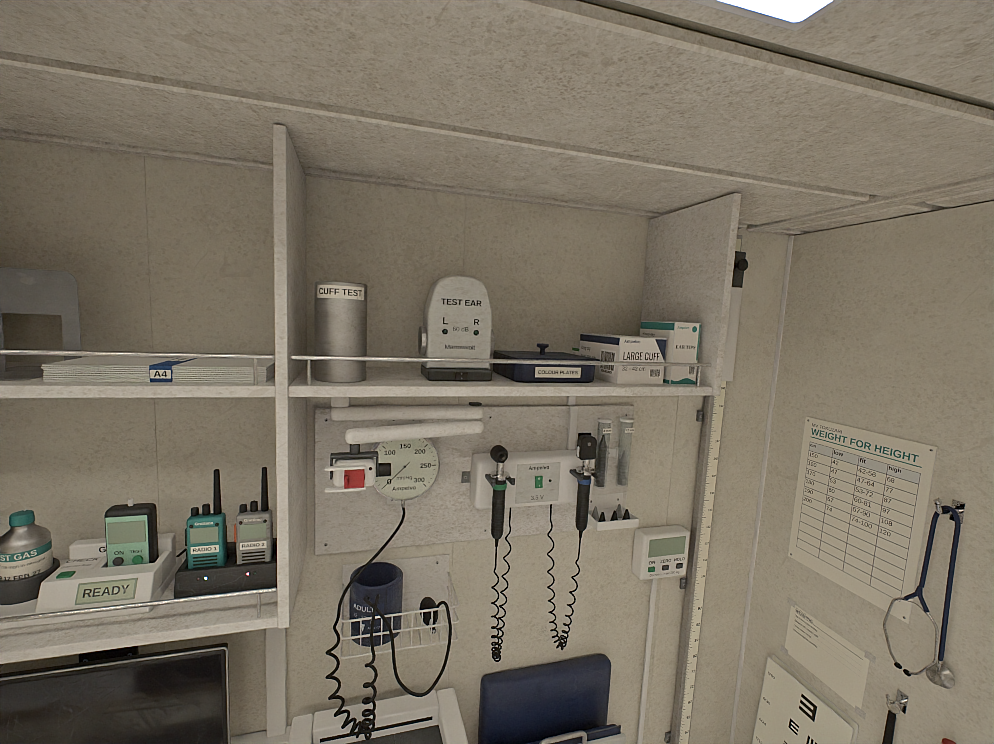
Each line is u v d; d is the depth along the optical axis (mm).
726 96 544
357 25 442
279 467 739
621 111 595
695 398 1295
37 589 758
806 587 1256
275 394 725
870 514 1098
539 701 1214
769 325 1336
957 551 942
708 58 469
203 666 848
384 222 1006
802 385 1273
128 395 673
